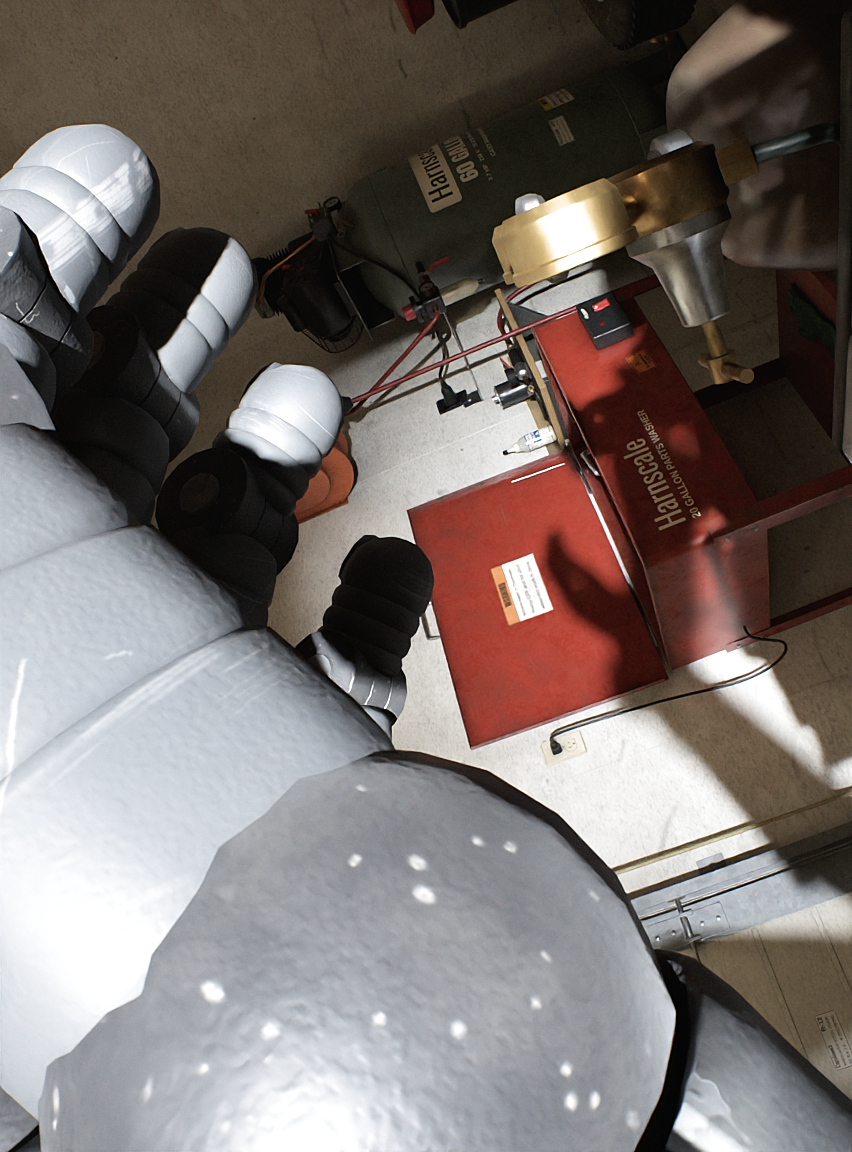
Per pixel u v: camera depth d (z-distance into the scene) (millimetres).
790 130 432
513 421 2807
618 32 1817
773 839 1877
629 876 1949
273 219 3116
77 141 75
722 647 2081
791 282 2119
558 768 2149
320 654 115
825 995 1634
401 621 116
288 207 3090
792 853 1763
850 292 427
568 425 2493
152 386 94
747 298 2735
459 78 2835
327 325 2852
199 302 96
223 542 103
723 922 1774
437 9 2636
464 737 2285
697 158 379
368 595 115
